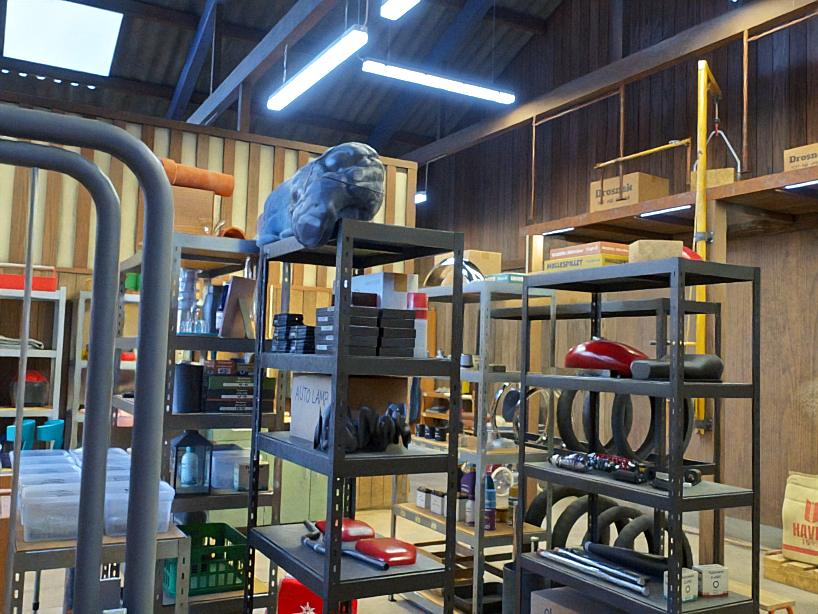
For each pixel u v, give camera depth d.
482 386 3.746
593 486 3.039
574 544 5.945
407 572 2.184
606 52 8.064
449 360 2.268
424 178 11.298
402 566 2.241
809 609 4.527
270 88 9.339
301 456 2.280
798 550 5.058
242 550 2.874
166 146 6.253
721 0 6.809
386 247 2.568
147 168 1.039
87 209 5.911
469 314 10.031
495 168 9.714
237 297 2.883
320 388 2.436
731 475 6.423
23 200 5.697
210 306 3.318
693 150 6.980
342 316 2.103
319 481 6.091
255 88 9.301
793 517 5.095
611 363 3.243
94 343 1.003
